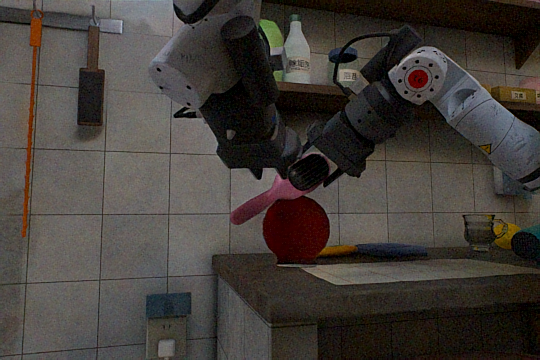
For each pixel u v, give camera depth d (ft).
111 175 3.067
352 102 2.103
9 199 2.867
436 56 1.820
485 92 1.873
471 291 1.900
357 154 2.195
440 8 3.664
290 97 3.093
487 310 3.855
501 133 1.817
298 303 1.668
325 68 3.651
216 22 1.295
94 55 2.996
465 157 3.967
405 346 3.584
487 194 3.993
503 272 2.223
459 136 3.973
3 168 2.874
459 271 2.240
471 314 3.802
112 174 3.069
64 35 3.078
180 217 3.173
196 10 1.006
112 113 3.114
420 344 3.626
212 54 1.273
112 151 3.086
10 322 2.792
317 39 3.659
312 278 2.075
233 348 2.520
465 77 1.981
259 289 1.804
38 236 2.892
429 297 1.836
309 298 1.684
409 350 3.591
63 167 2.982
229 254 3.199
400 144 3.782
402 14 3.775
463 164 3.952
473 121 1.845
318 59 3.641
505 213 4.029
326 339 3.394
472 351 3.666
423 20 3.896
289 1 3.534
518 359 3.563
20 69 2.971
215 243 3.226
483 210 3.960
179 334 2.977
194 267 3.163
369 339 3.498
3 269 2.813
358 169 2.236
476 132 1.863
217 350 3.117
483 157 4.026
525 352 3.924
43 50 3.027
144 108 3.183
